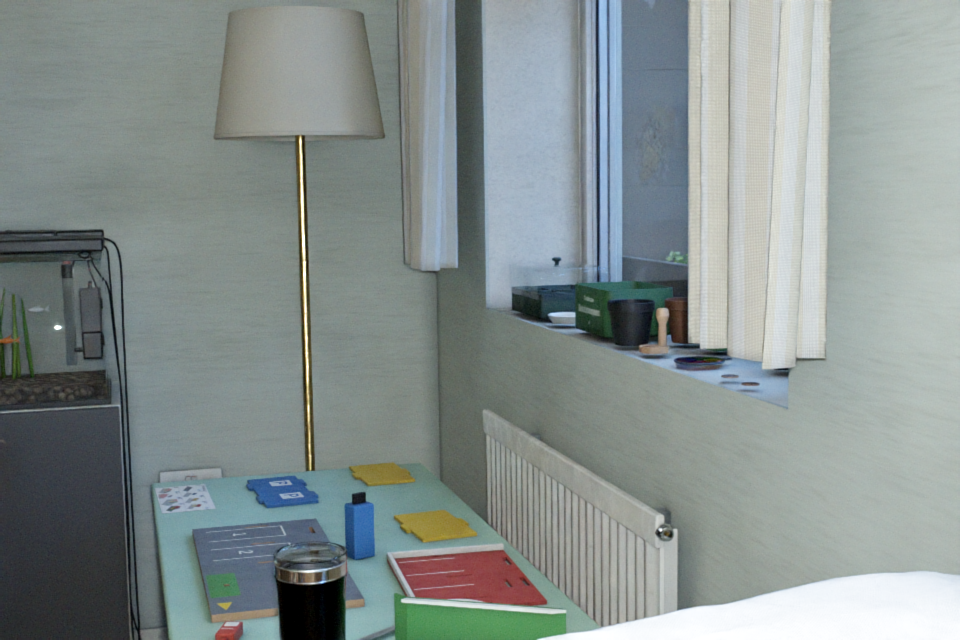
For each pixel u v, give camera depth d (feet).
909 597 2.363
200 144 9.863
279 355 10.199
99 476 8.728
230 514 7.862
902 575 2.527
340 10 8.957
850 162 4.513
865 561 4.534
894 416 4.323
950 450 4.037
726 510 5.573
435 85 8.647
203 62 9.806
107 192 9.709
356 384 10.397
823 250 4.317
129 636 8.897
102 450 8.716
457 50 9.537
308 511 7.906
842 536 4.673
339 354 10.332
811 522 4.882
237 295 10.058
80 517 8.721
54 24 9.484
